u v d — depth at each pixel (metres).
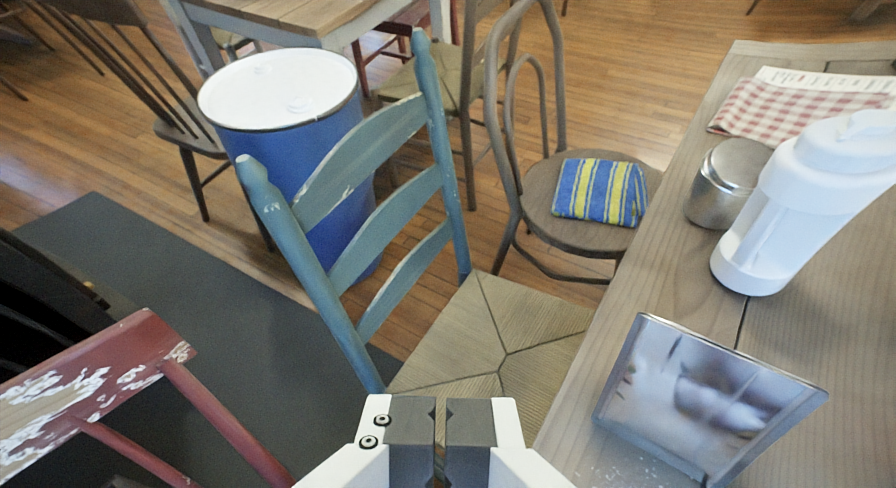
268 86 1.216
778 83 0.953
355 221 1.419
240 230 1.853
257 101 1.169
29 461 0.468
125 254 1.802
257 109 1.144
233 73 1.275
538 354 0.924
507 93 1.048
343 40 1.470
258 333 1.523
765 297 0.636
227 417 0.578
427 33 2.883
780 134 0.848
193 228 1.879
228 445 1.292
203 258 1.760
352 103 1.196
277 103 1.158
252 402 1.368
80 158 2.238
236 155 1.178
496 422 0.091
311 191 0.606
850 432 0.529
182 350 0.509
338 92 1.181
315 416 1.326
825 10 2.602
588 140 2.075
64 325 1.145
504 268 1.632
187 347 0.510
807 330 0.602
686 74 2.364
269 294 1.625
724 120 0.872
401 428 0.089
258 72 1.252
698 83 2.303
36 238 1.890
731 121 0.877
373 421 0.090
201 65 2.206
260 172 0.520
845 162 0.479
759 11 2.702
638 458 0.513
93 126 2.414
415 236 1.765
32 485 1.294
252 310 1.585
